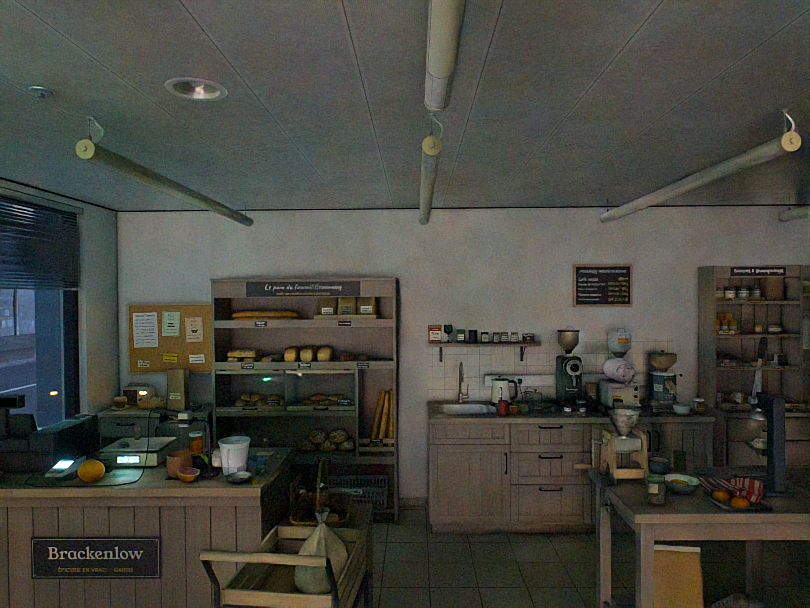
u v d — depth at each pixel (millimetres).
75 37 1517
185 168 3062
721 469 2718
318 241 4533
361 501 4232
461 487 3944
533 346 4525
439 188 3688
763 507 2194
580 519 3932
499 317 4526
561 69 1758
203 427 4183
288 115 2183
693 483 2434
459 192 3837
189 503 2496
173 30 1482
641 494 2387
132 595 2525
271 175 3255
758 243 4495
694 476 2617
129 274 4553
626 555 3657
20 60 1661
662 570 2400
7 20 1422
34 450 2695
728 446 4111
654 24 1470
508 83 1871
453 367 4535
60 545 2516
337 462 4177
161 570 2523
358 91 1933
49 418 4123
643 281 4509
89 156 2151
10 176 3226
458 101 2041
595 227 4507
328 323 4162
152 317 4541
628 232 4505
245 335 4522
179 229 4543
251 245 4539
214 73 1768
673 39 1557
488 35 1525
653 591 2206
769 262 4496
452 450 3935
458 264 4523
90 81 1825
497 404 4116
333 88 1904
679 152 2800
